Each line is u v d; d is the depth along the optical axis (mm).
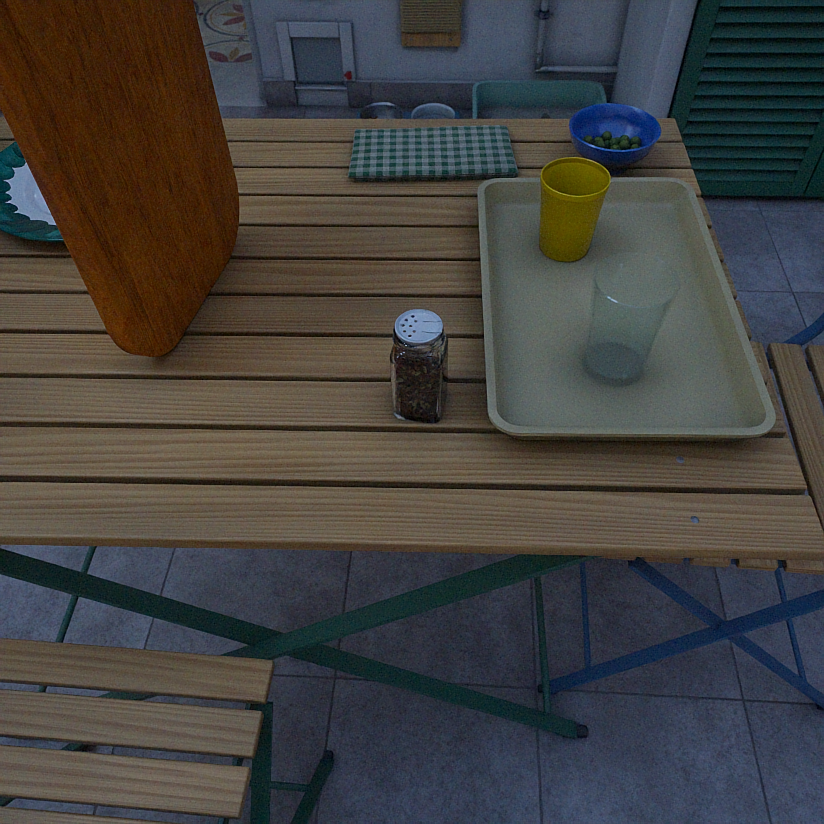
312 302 773
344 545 596
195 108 699
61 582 812
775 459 636
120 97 585
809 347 1092
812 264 1897
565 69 2275
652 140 889
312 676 1249
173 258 700
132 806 720
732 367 687
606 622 1299
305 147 962
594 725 1190
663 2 1764
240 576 1367
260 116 2410
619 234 830
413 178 907
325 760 1148
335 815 1114
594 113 922
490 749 1169
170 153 668
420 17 2192
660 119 990
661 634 1283
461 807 1118
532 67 2314
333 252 825
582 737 1175
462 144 936
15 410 686
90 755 749
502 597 1332
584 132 923
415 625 1301
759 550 582
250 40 2326
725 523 597
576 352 715
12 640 827
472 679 1239
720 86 1828
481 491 620
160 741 756
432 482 629
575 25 2211
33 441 662
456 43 2253
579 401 676
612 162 869
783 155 1951
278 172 926
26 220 838
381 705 1215
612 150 853
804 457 967
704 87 1831
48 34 500
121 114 590
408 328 604
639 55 1988
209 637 1294
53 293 797
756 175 2005
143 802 721
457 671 1248
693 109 1881
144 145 626
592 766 1152
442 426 666
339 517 606
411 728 1191
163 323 700
